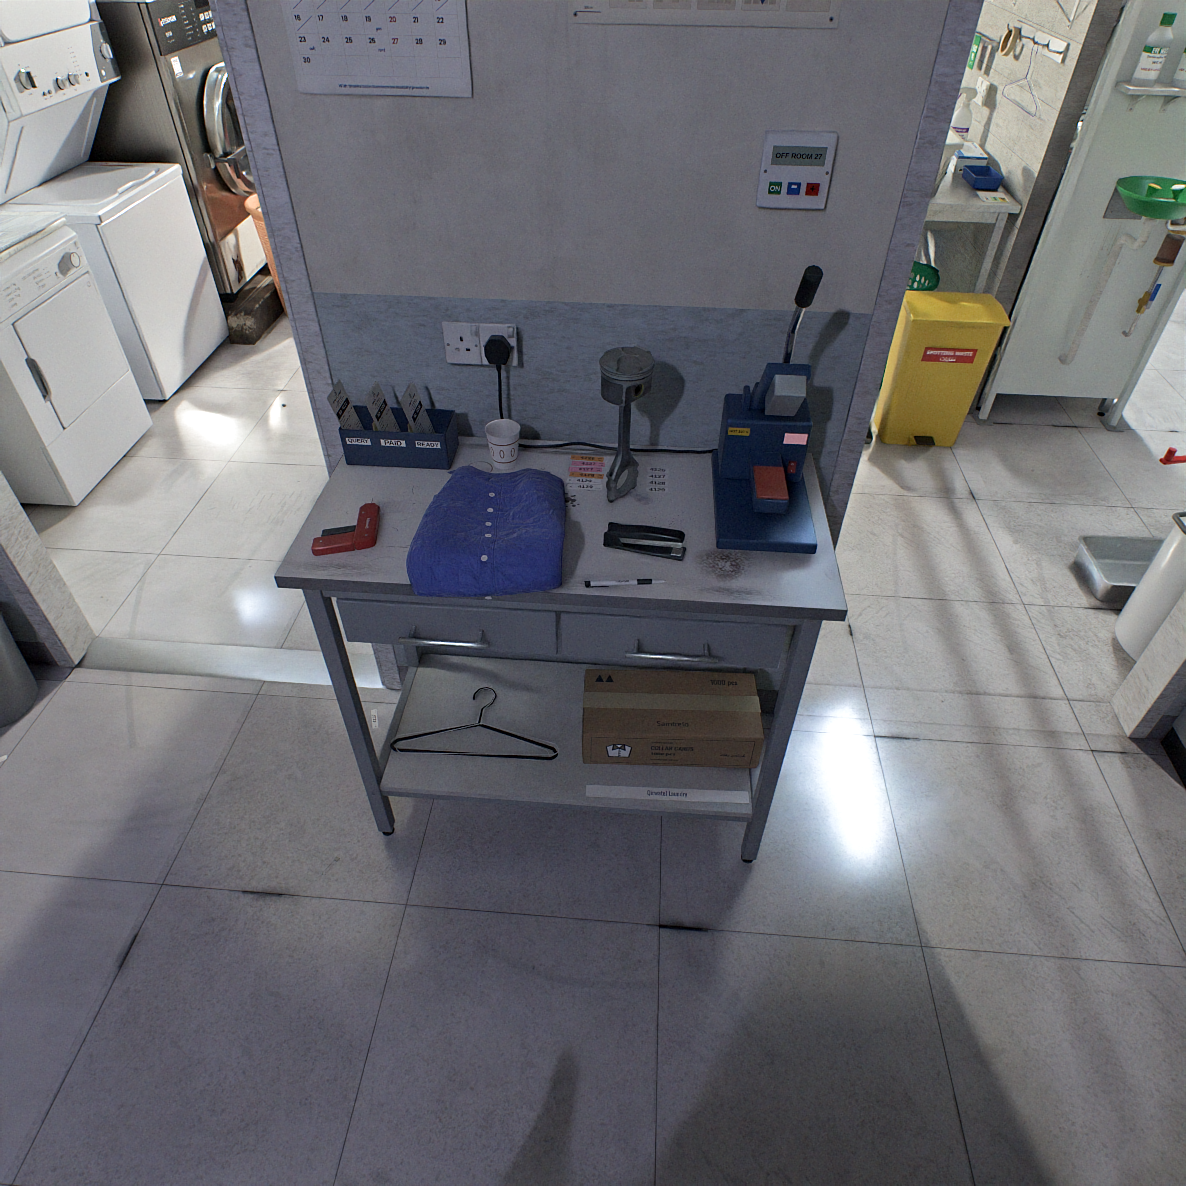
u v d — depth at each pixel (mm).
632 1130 1569
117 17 3333
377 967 1798
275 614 2636
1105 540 2810
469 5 1264
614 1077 1638
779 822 2076
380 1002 1743
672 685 1972
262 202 1486
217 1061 1654
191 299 3753
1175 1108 1601
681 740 1869
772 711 2340
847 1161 1533
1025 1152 1545
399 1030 1701
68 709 2337
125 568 2802
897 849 2021
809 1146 1551
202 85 3737
